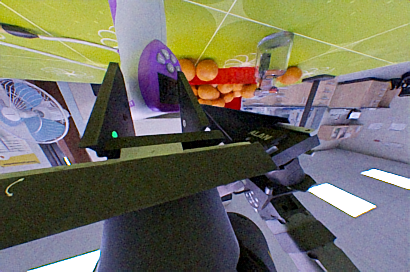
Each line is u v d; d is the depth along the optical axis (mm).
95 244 1185
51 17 128
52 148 1722
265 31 152
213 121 118
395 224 1391
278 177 156
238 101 469
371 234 1279
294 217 153
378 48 194
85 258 1067
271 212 166
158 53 75
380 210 1585
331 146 4027
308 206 1652
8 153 1560
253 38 166
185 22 136
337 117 3503
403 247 1158
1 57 225
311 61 245
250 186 194
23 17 128
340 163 2989
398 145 2996
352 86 2727
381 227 1356
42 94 778
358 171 2601
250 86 289
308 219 153
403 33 156
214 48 193
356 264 1030
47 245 1174
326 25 141
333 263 120
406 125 2898
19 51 202
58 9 118
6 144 1521
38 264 1032
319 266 120
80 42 169
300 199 1782
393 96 2993
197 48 193
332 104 3095
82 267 1006
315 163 2978
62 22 136
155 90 79
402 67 1941
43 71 306
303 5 114
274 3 112
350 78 2611
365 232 1300
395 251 1125
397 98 2971
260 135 120
